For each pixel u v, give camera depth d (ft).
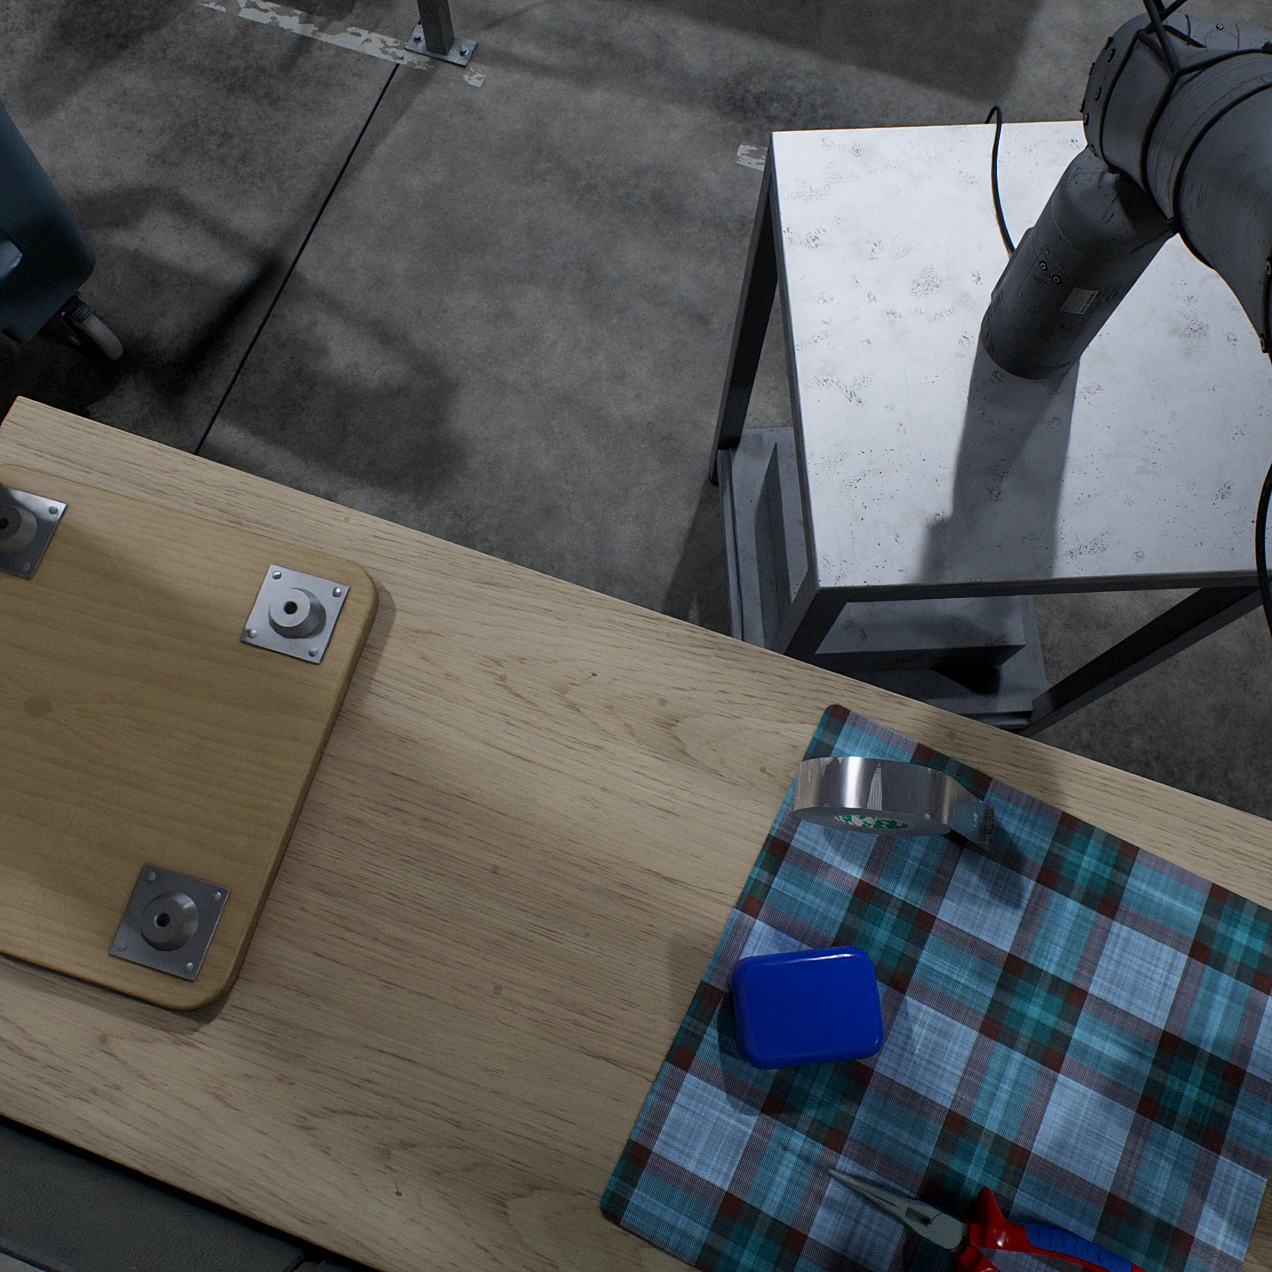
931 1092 2.338
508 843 2.494
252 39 6.703
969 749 2.559
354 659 2.580
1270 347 1.405
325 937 2.432
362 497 5.811
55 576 2.618
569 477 5.847
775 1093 2.336
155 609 2.594
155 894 2.395
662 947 2.428
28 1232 1.863
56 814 2.452
